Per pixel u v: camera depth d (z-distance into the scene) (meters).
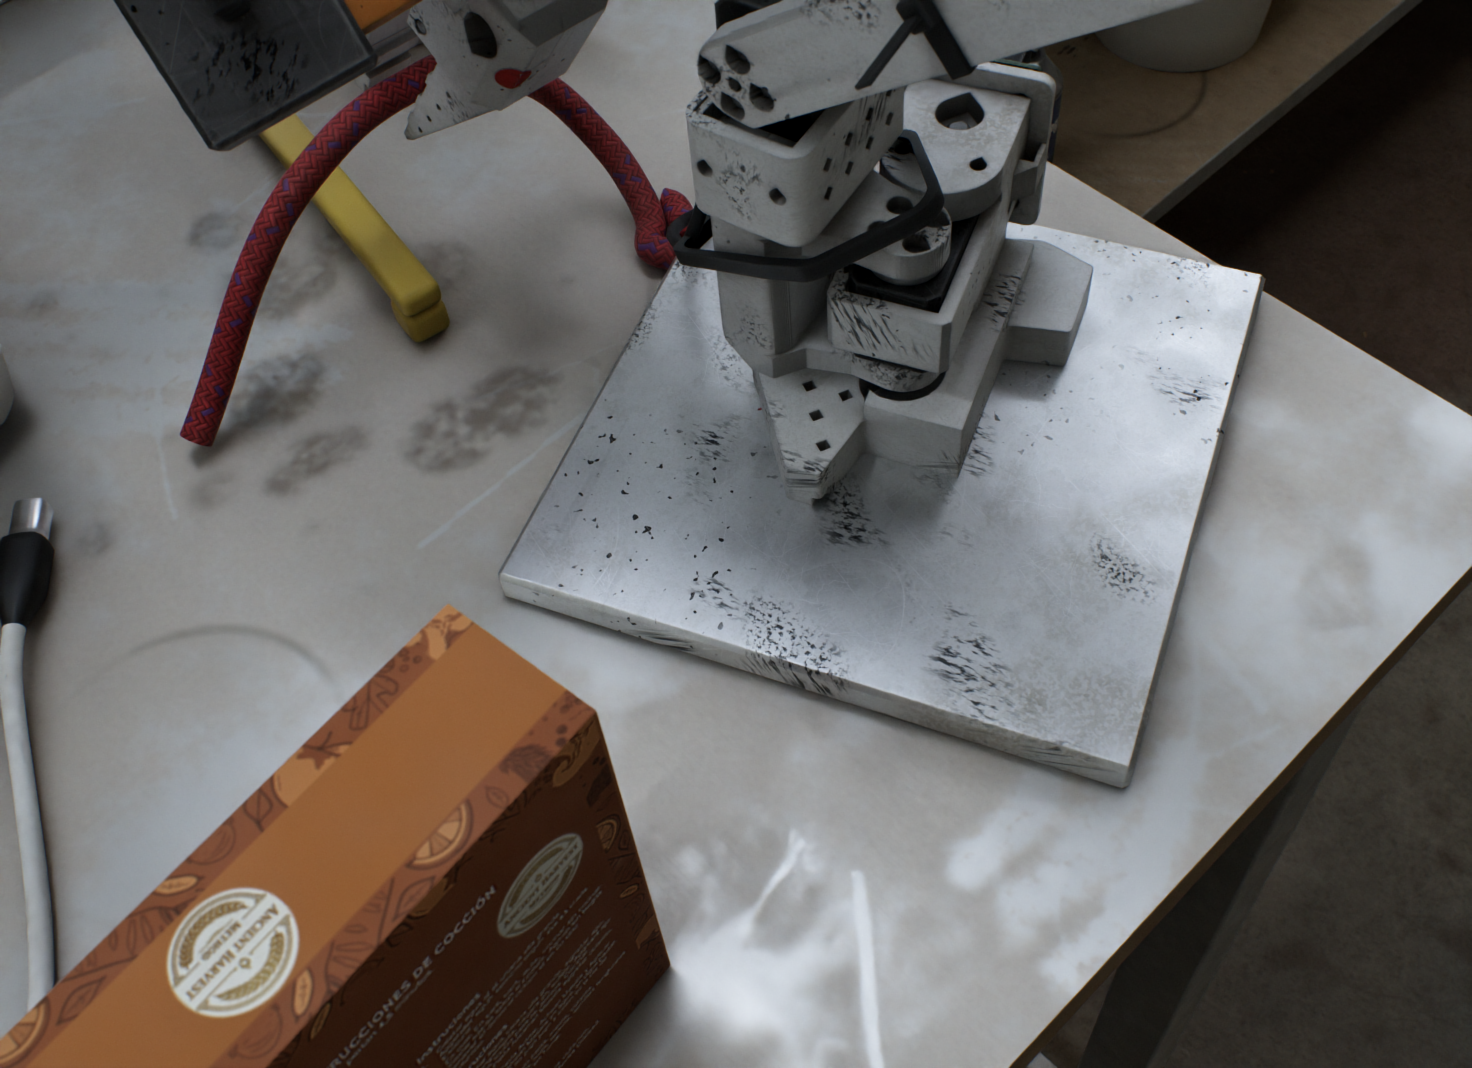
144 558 0.450
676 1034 0.361
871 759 0.398
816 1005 0.363
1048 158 1.324
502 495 0.455
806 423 0.429
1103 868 0.378
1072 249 0.482
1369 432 0.449
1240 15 1.449
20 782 0.403
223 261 0.519
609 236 0.514
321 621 0.433
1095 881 0.376
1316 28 1.527
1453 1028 1.221
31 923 0.380
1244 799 0.386
